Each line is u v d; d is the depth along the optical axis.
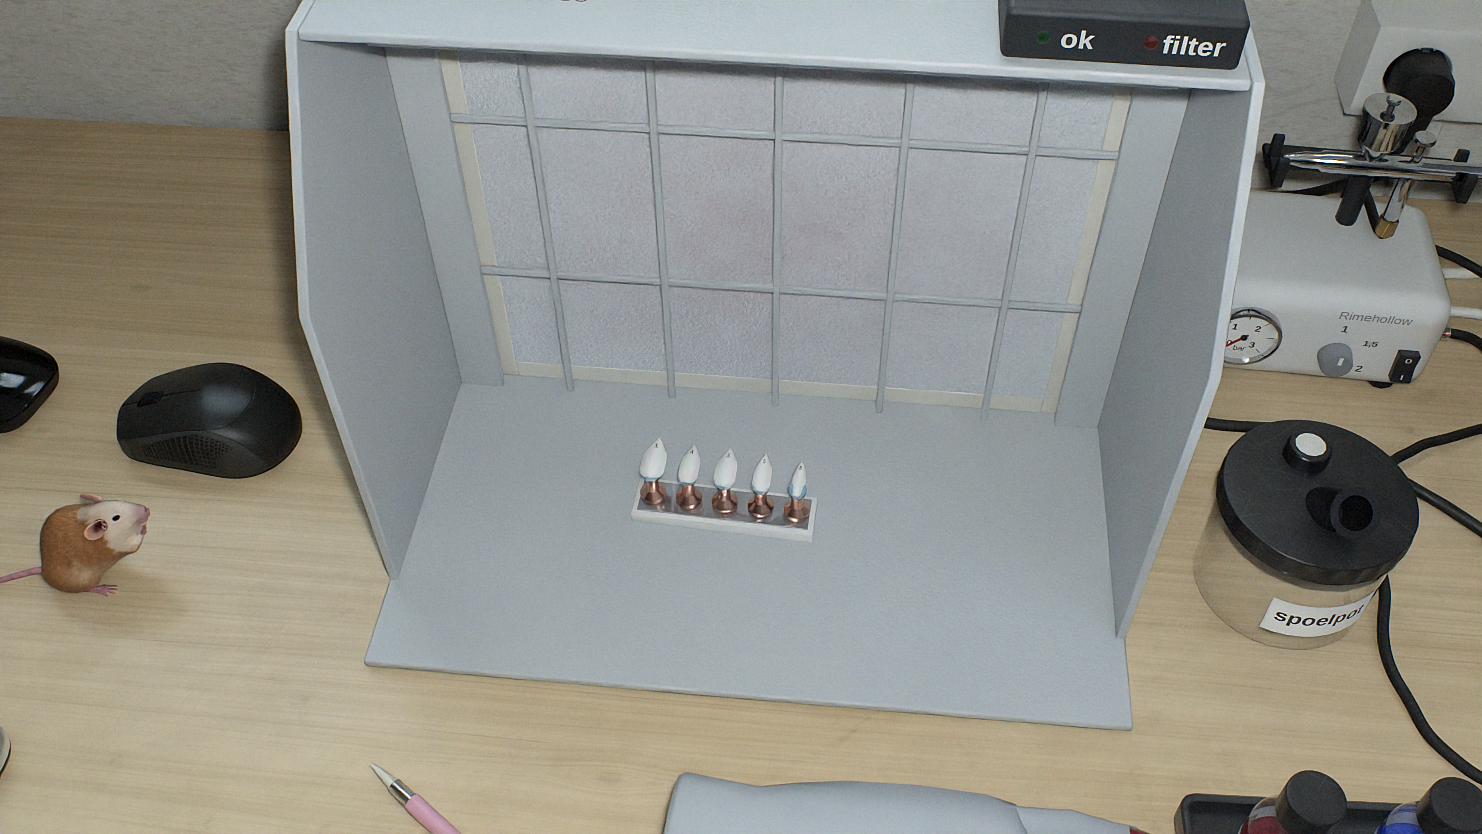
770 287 0.729
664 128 0.657
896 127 0.655
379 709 0.678
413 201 0.698
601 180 0.697
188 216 0.926
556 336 0.786
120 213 0.929
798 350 0.775
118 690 0.685
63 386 0.823
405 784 0.651
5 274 0.889
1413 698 0.672
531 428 0.787
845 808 0.570
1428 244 0.792
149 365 0.834
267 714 0.676
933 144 0.649
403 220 0.685
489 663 0.684
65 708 0.678
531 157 0.691
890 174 0.676
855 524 0.741
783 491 0.756
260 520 0.755
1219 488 0.677
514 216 0.721
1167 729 0.668
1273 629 0.685
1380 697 0.679
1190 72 0.518
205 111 1.001
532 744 0.665
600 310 0.767
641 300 0.758
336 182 0.594
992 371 0.758
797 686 0.675
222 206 0.933
